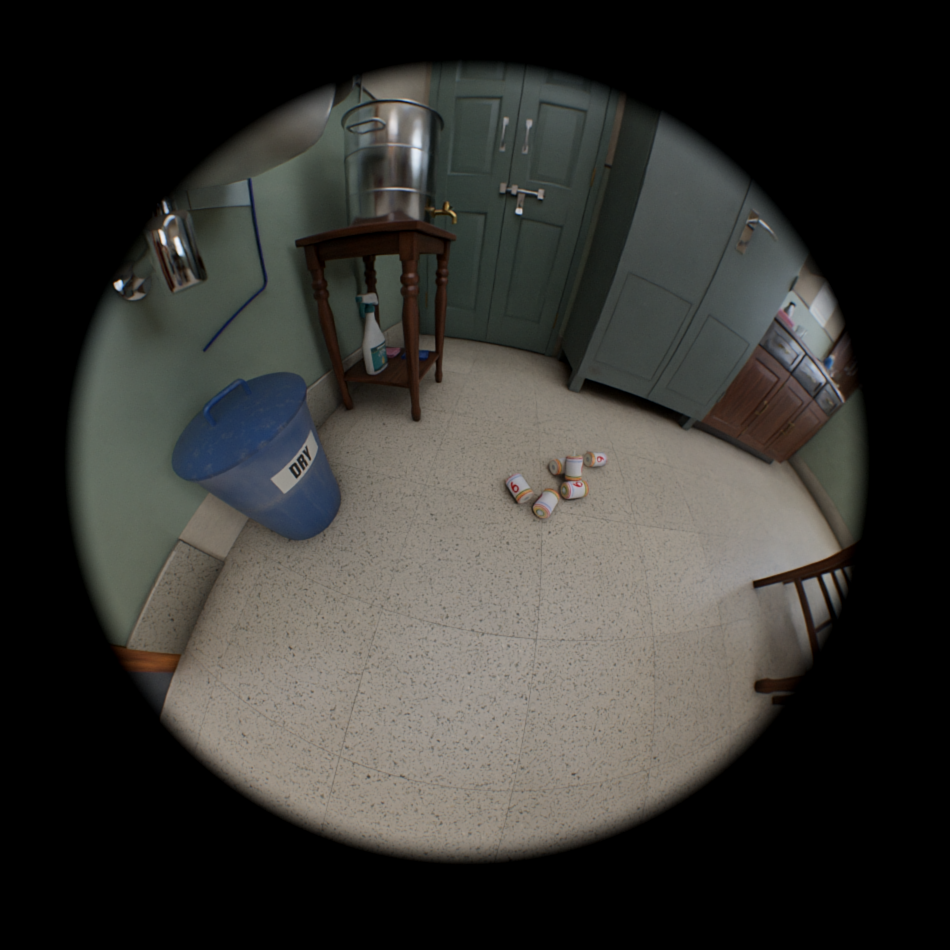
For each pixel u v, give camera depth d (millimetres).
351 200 299
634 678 299
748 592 389
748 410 780
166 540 220
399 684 298
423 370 742
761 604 348
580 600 432
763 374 604
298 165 208
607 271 644
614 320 723
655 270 520
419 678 311
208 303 227
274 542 438
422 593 425
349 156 212
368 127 157
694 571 466
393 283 915
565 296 1036
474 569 471
